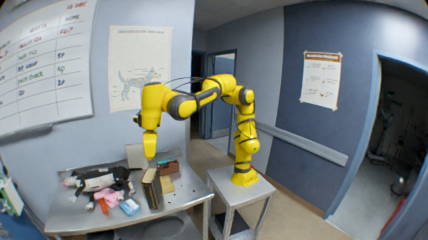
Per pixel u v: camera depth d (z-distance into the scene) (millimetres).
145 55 921
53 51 504
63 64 590
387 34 535
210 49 3062
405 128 2026
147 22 836
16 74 319
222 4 1693
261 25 1858
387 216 997
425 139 1160
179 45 1030
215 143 3641
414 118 1646
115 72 844
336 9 919
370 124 1033
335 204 1341
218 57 3236
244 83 2410
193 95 554
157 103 538
